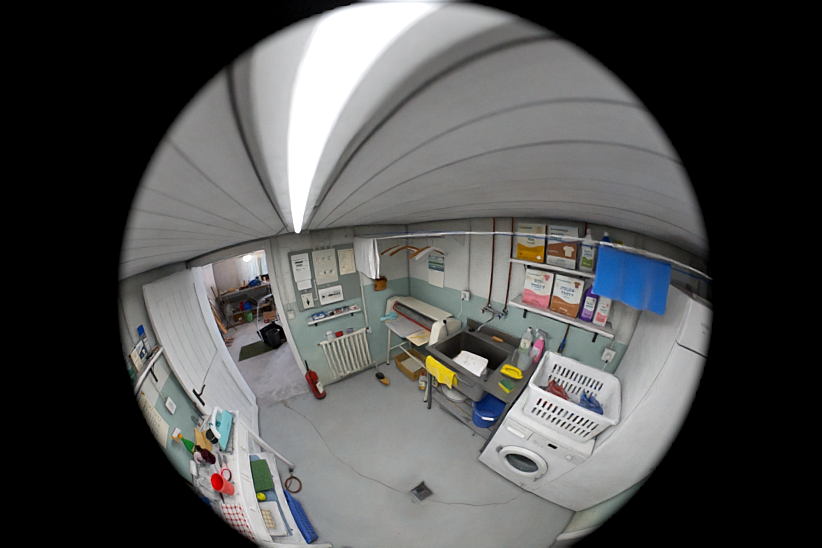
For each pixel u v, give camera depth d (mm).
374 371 2261
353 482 824
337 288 1719
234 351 2234
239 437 416
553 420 607
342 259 1726
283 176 172
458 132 177
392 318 2019
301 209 278
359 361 2102
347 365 2005
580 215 558
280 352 2488
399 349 2568
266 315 3555
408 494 762
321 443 1150
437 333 1513
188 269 626
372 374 2202
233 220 387
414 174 372
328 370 1919
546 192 389
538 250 889
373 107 84
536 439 588
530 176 302
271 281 1322
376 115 135
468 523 447
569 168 197
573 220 734
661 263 129
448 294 1832
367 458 1081
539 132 129
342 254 1712
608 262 278
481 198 616
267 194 313
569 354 911
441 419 1517
